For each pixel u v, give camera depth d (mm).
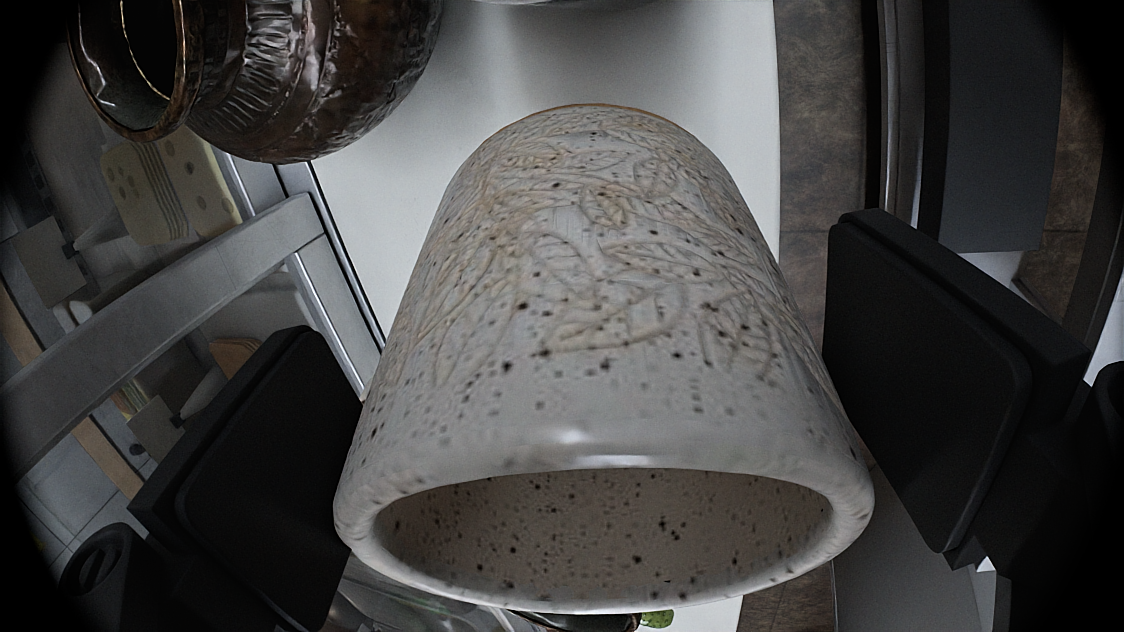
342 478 56
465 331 55
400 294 294
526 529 106
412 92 216
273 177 262
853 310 60
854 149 826
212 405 53
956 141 558
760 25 161
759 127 183
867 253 53
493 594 92
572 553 104
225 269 213
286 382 62
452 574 88
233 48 109
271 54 116
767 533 85
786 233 963
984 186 574
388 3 123
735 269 63
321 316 282
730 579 87
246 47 111
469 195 86
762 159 190
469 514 99
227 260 214
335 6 114
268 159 157
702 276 59
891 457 54
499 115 212
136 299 169
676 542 101
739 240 71
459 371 51
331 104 136
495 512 104
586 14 177
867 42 714
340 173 255
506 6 183
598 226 64
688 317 52
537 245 63
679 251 62
